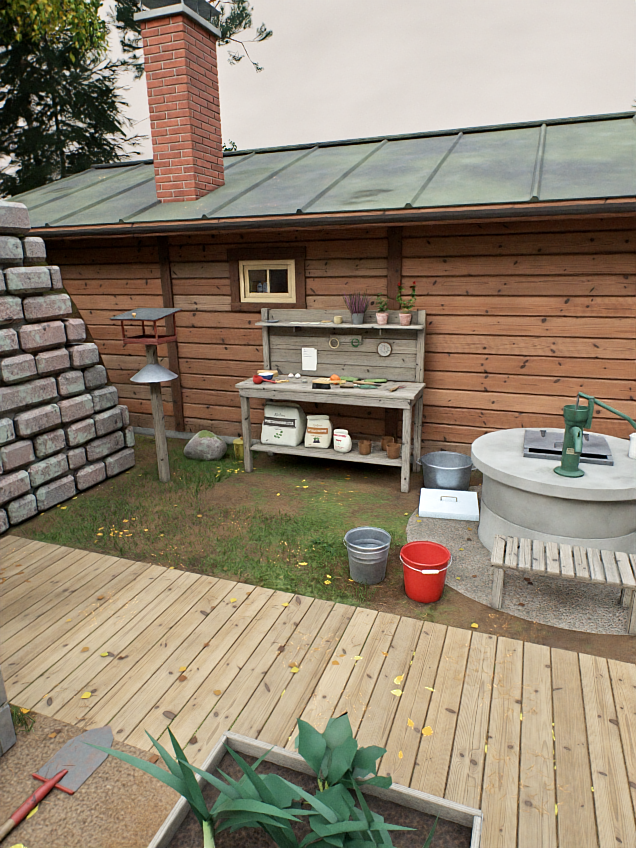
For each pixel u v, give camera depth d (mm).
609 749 2158
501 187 4283
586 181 4092
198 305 5638
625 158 4487
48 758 2164
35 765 2134
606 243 4222
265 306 5354
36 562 3612
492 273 4567
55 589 3309
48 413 4254
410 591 3139
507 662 2636
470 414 4953
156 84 5271
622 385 4451
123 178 7229
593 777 2043
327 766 1501
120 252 5797
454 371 4908
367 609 3059
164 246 5568
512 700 2408
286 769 1685
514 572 3395
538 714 2332
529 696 2430
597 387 4521
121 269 5850
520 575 3362
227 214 4799
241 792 1307
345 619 2978
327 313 4975
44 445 4275
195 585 3319
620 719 2299
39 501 4303
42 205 6389
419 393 4719
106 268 5914
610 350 4413
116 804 1973
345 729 1539
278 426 5063
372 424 5316
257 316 5436
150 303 5838
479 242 4538
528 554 3026
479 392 4879
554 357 4587
